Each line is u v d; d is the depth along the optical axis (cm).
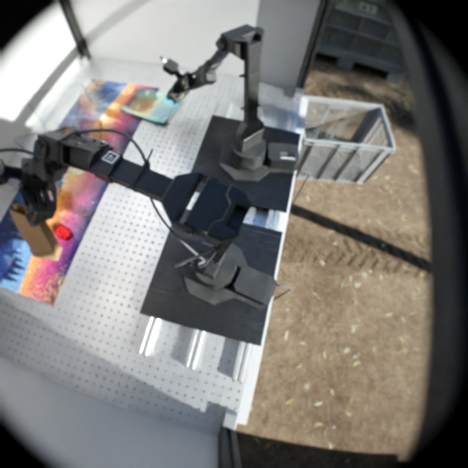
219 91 115.6
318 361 141.1
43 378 70.3
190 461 50.0
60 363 73.4
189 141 104.5
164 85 116.5
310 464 121.3
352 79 227.8
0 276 82.1
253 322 76.3
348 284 157.4
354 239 168.4
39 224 52.6
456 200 8.3
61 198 93.6
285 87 118.0
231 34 58.5
